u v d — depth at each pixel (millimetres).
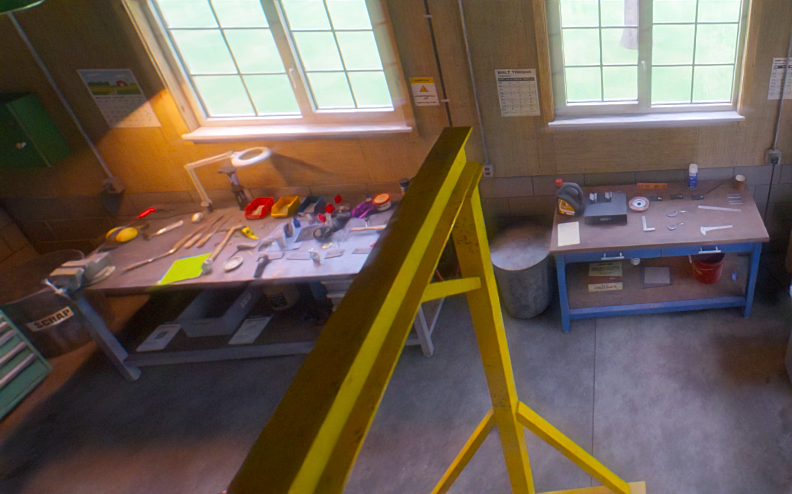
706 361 3221
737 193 3525
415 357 3199
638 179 3592
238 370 3090
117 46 2758
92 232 3299
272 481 630
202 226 3052
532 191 3539
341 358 784
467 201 1428
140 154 3074
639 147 3461
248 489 621
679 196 3470
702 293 3492
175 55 2904
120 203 3220
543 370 3139
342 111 3149
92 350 3186
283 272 2752
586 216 3164
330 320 846
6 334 2779
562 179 3516
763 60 3247
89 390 2955
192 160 3132
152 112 2955
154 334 3086
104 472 2574
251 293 3287
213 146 3103
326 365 772
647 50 3202
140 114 2952
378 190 3389
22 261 3234
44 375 2964
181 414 2844
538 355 3232
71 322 3120
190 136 3017
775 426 2862
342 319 848
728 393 3032
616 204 3276
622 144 3433
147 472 2579
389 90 3112
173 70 2928
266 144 3136
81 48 2742
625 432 2814
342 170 3285
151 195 3216
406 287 1059
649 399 2988
